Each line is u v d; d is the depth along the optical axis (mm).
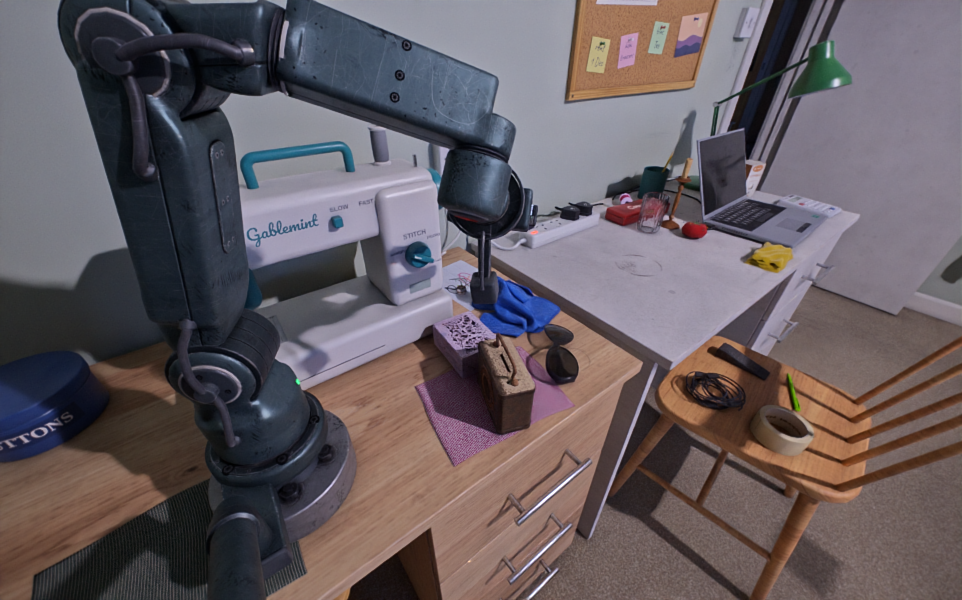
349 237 514
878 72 1704
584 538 1055
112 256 575
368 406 534
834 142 1899
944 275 1849
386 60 211
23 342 559
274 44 194
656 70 1140
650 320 701
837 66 993
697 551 1026
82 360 513
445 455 469
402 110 219
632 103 1157
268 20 189
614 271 857
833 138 1898
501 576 739
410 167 551
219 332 281
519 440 487
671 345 642
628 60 1045
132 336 639
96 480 444
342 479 408
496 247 965
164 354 629
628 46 1020
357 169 543
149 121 193
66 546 385
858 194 1888
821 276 1085
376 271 619
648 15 1013
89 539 390
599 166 1202
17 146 470
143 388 565
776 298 1054
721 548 1032
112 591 352
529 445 482
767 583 869
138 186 210
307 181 494
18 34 433
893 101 1695
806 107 1944
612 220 1101
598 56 970
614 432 800
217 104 231
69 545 385
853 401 890
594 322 722
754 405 884
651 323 693
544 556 885
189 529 397
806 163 2016
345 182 490
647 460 1254
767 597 939
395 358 618
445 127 228
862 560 1006
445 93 224
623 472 1081
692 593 947
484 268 336
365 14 629
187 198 218
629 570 990
